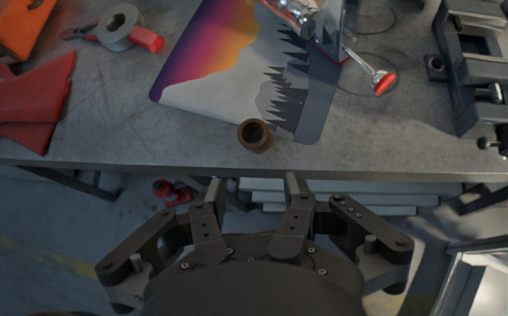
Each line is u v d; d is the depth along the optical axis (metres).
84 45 0.478
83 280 1.219
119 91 0.424
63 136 0.418
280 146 0.355
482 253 0.763
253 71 0.392
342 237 0.155
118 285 0.113
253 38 0.410
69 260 1.261
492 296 0.730
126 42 0.428
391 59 0.369
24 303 1.223
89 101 0.430
